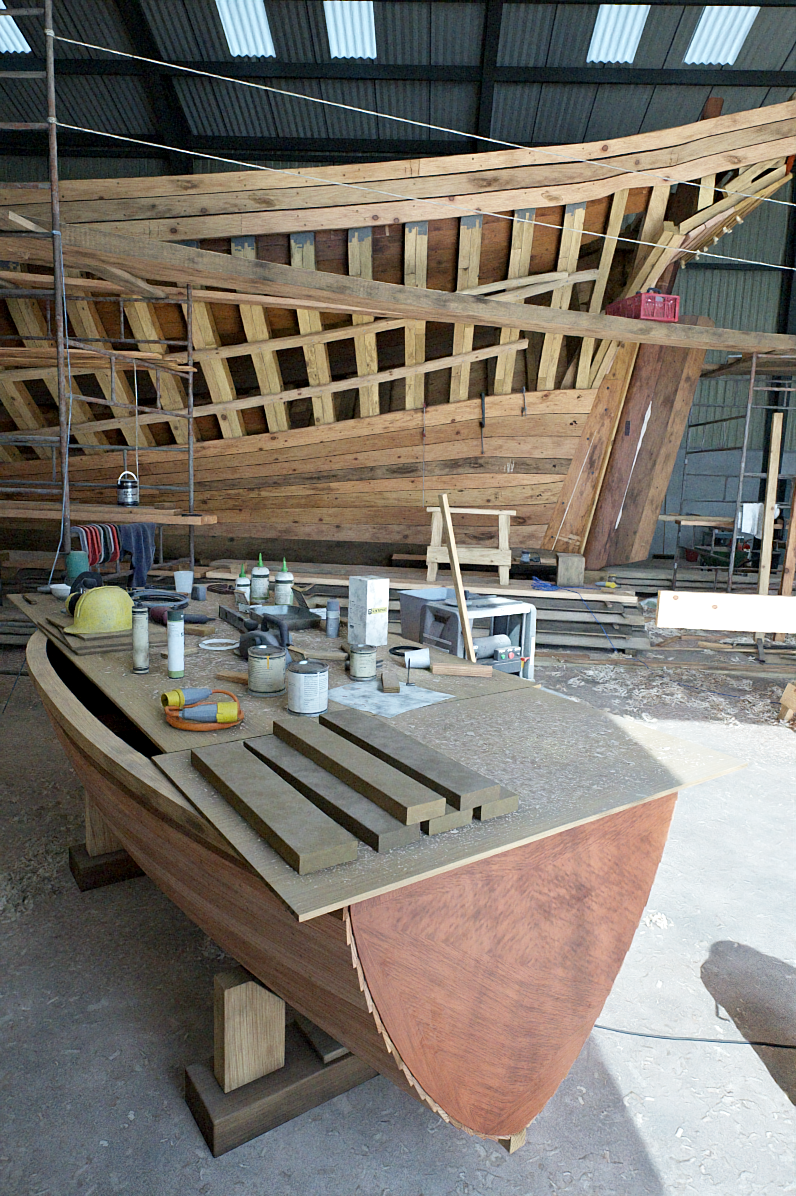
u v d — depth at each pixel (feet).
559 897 5.167
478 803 4.750
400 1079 4.769
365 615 9.346
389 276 23.422
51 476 28.074
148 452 27.307
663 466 30.289
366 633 9.371
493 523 30.490
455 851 4.394
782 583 26.113
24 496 29.221
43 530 31.387
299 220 21.467
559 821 4.831
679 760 5.977
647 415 29.942
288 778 5.180
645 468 30.308
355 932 4.168
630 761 5.916
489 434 29.288
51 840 10.515
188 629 9.745
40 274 21.863
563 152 22.447
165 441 27.947
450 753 5.934
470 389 33.012
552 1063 5.422
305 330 23.944
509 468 29.927
